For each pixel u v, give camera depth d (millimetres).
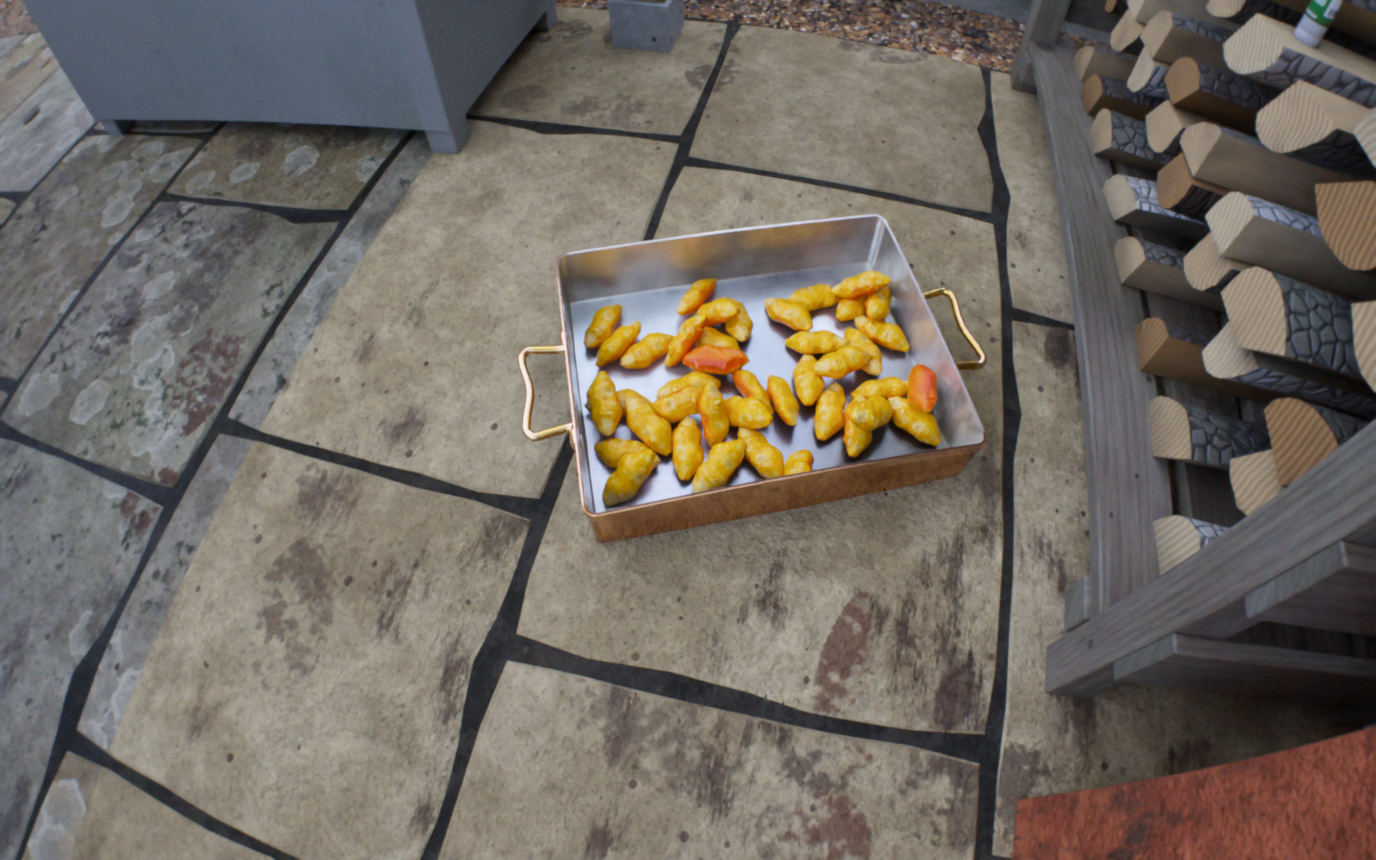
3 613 636
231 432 781
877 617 673
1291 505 339
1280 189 584
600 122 1082
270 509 725
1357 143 398
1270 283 460
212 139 1103
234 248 946
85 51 943
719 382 802
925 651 655
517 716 620
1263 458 472
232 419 790
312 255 931
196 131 1124
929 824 568
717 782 593
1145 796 383
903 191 1001
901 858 553
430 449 769
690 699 635
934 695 632
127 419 785
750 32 1241
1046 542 712
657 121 1083
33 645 620
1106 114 867
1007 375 832
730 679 643
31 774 544
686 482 748
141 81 992
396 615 667
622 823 572
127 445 765
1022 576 693
